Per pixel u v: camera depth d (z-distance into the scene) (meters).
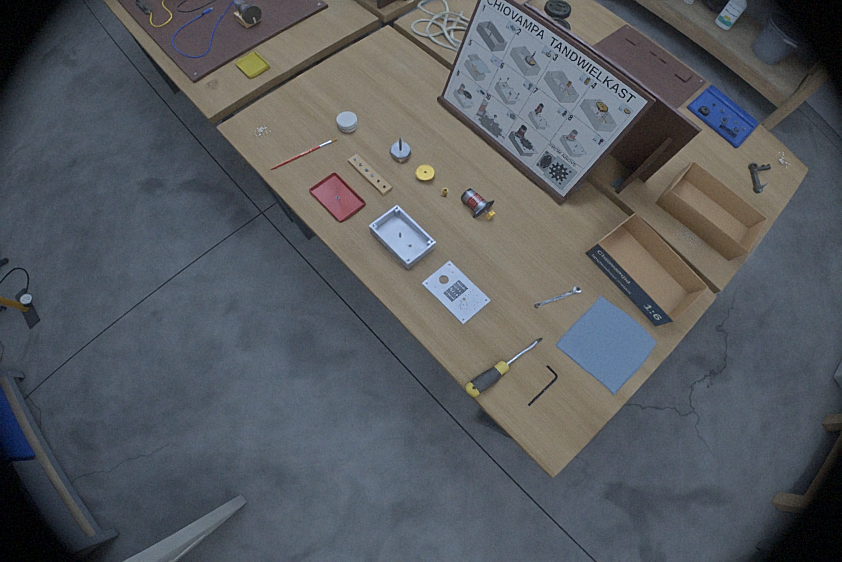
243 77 1.065
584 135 0.825
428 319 0.865
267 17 1.128
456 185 0.970
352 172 0.975
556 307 0.880
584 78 0.754
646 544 1.406
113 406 1.522
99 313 1.641
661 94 1.075
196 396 1.549
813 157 2.016
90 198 1.816
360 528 1.417
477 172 0.983
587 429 0.800
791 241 1.835
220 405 1.542
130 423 1.504
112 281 1.688
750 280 1.761
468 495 1.463
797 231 1.854
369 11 1.191
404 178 0.973
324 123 1.019
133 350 1.597
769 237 1.837
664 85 1.086
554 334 0.861
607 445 1.527
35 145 1.917
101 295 1.667
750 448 1.522
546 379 0.831
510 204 0.957
